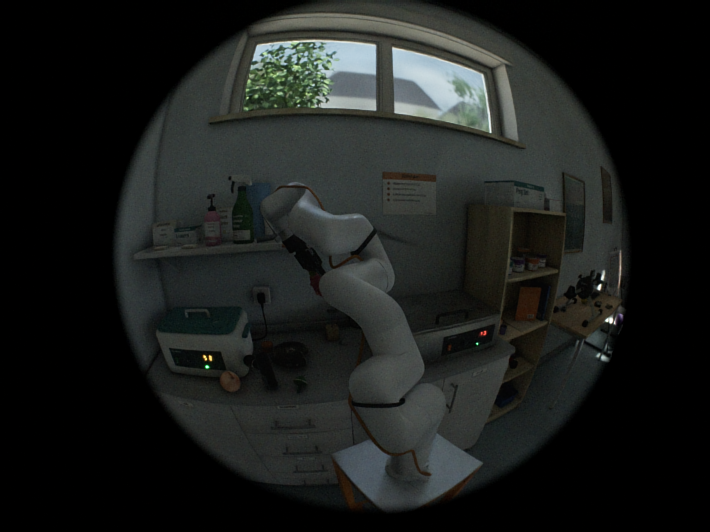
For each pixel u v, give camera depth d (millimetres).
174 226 833
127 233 638
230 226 936
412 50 1273
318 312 1249
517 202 1088
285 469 810
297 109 1000
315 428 795
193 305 1054
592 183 1814
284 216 745
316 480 878
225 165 989
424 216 1310
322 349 1054
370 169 1186
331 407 791
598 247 2036
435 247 1362
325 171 1130
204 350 718
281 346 976
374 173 1195
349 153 1143
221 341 733
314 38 1090
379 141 1170
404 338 440
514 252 1516
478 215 1278
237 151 993
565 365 1834
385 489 416
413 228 1305
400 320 449
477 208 1281
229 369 756
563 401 1341
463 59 1359
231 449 715
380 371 382
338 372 895
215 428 679
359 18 963
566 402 1309
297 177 1100
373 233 567
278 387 775
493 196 1208
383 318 438
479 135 1302
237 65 971
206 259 1042
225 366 750
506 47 1252
